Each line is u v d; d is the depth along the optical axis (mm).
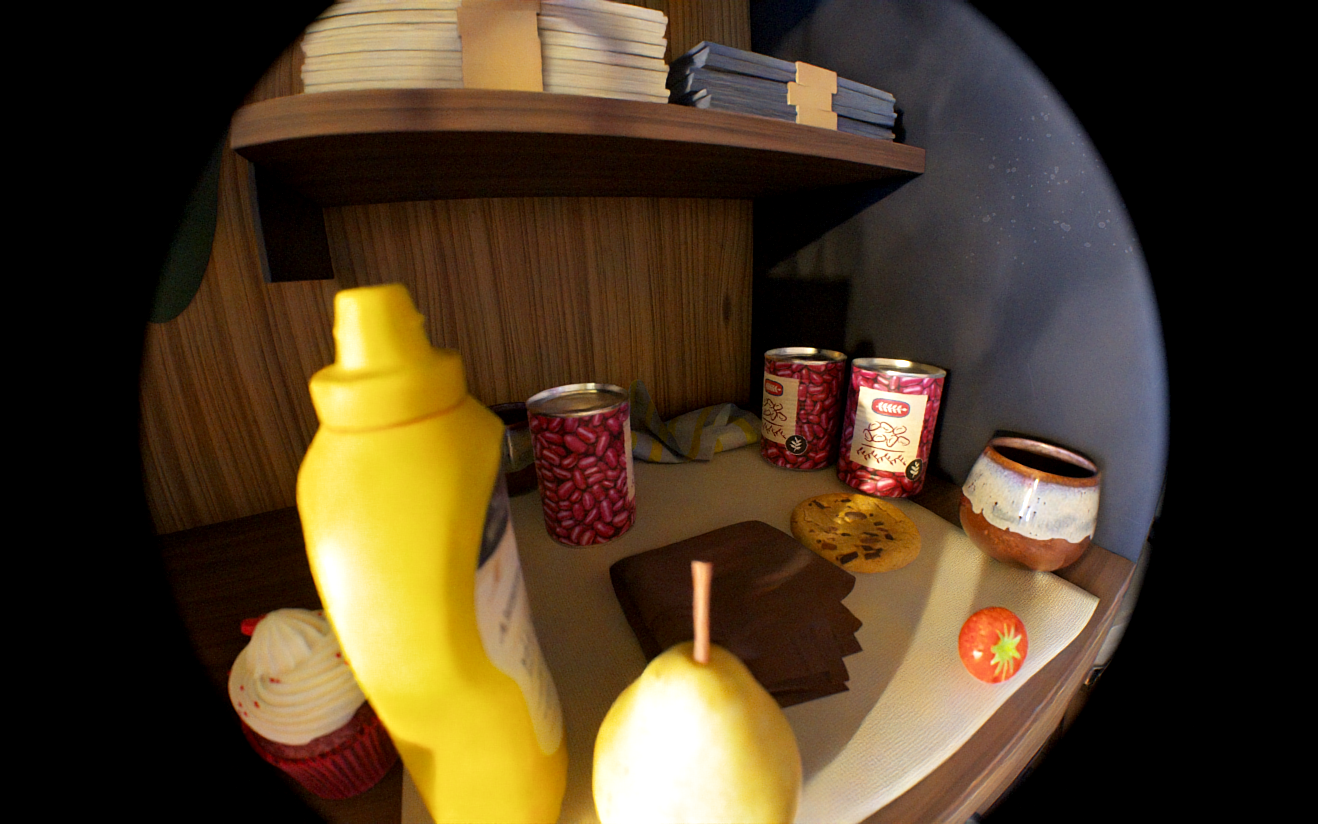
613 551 320
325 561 95
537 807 135
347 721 149
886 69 354
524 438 376
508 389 470
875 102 322
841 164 323
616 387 345
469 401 130
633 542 329
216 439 354
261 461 377
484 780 124
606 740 131
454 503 107
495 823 126
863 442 357
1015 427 327
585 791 166
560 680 219
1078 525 234
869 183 400
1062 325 283
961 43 290
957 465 378
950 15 287
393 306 112
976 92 294
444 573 101
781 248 521
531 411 300
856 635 235
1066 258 271
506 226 426
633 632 247
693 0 441
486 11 193
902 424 337
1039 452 293
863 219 415
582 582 290
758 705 121
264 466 380
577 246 463
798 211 486
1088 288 262
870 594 263
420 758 120
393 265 390
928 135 339
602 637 245
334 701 142
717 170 344
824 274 472
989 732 171
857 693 201
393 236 384
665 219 500
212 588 278
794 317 524
